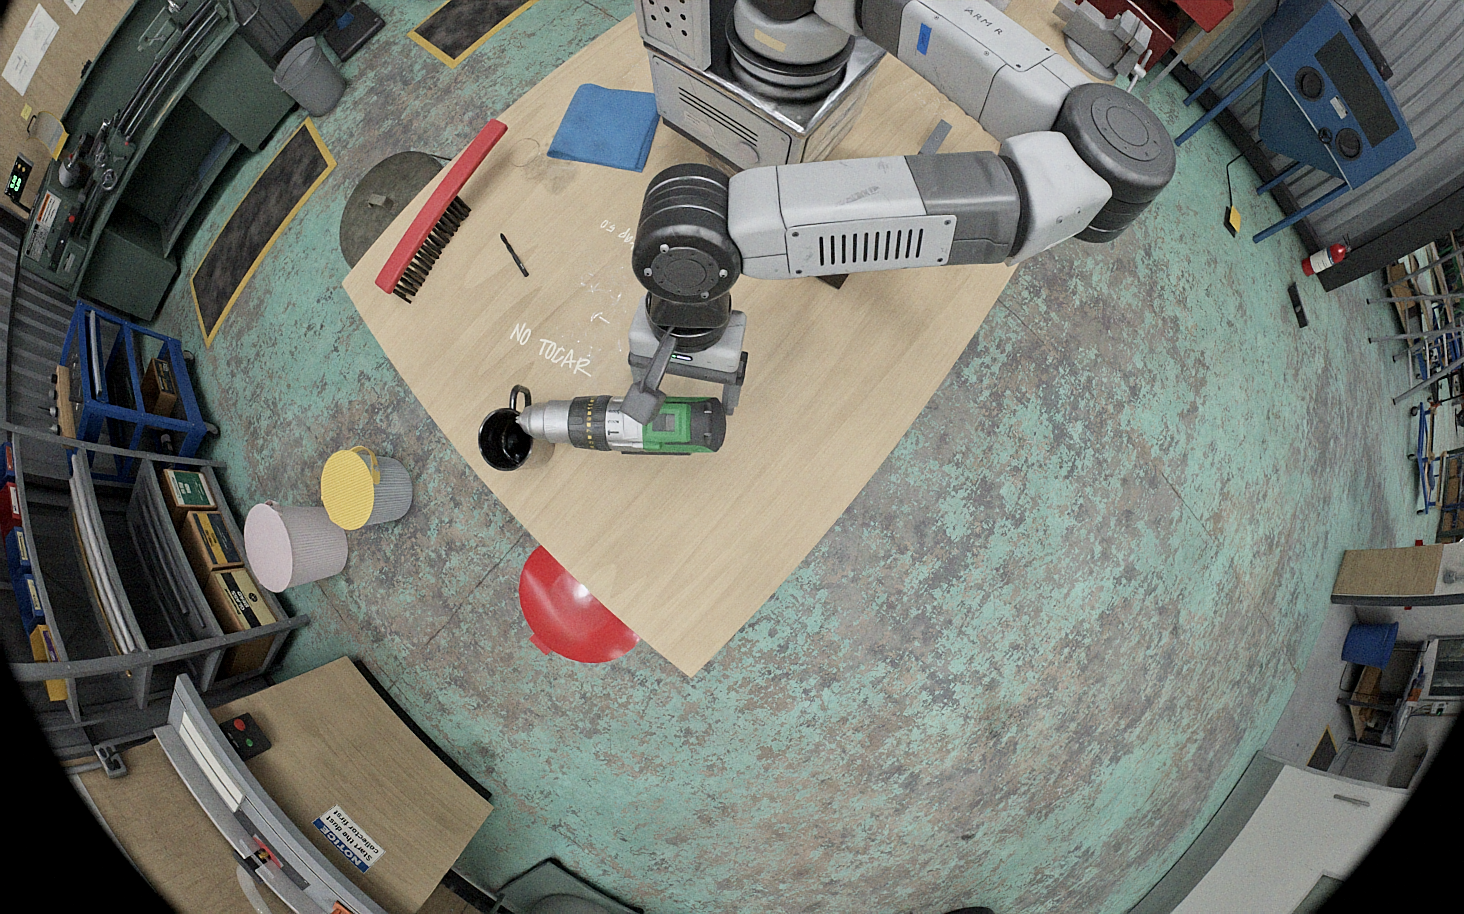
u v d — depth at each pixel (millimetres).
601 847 1141
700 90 585
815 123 540
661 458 673
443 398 676
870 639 1416
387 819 707
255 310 1578
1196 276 1821
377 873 486
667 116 698
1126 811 1133
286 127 1833
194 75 1066
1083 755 1260
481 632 1355
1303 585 1402
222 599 941
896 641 1415
